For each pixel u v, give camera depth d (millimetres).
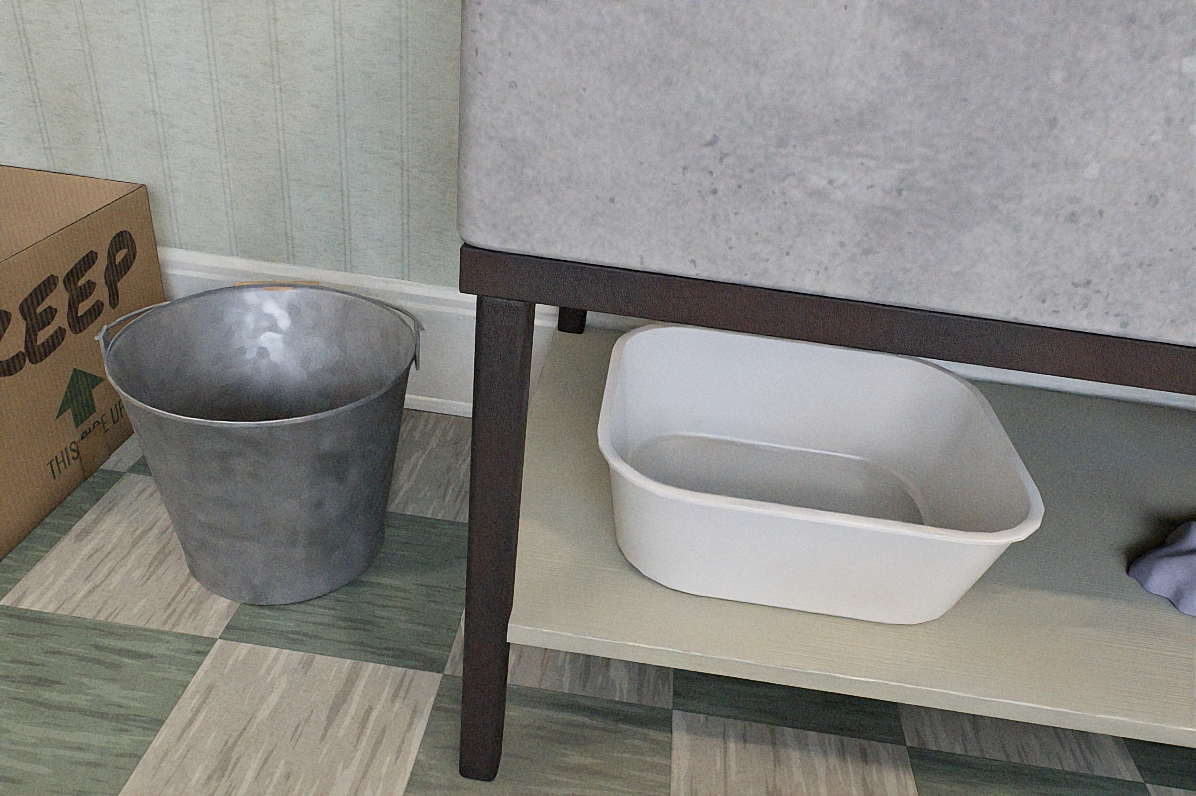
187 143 1115
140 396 881
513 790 755
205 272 1191
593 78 437
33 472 950
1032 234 454
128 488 1042
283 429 764
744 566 679
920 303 480
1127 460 973
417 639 889
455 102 1054
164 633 861
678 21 420
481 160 465
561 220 477
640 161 456
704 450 893
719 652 664
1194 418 1076
